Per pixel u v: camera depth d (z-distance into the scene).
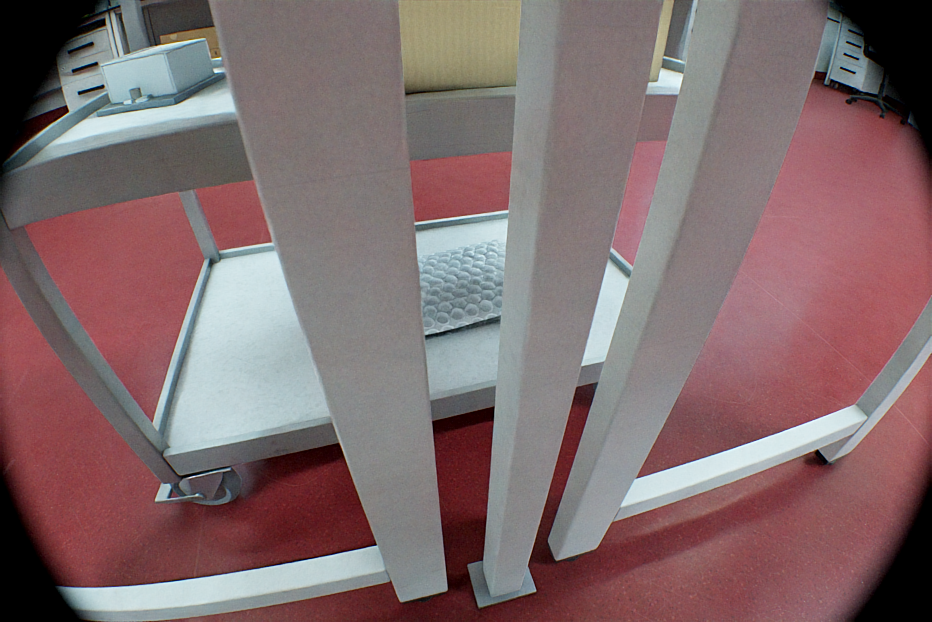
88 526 0.552
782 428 0.702
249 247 0.810
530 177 0.179
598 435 0.356
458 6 0.356
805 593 0.489
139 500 0.594
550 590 0.517
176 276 1.068
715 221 0.225
